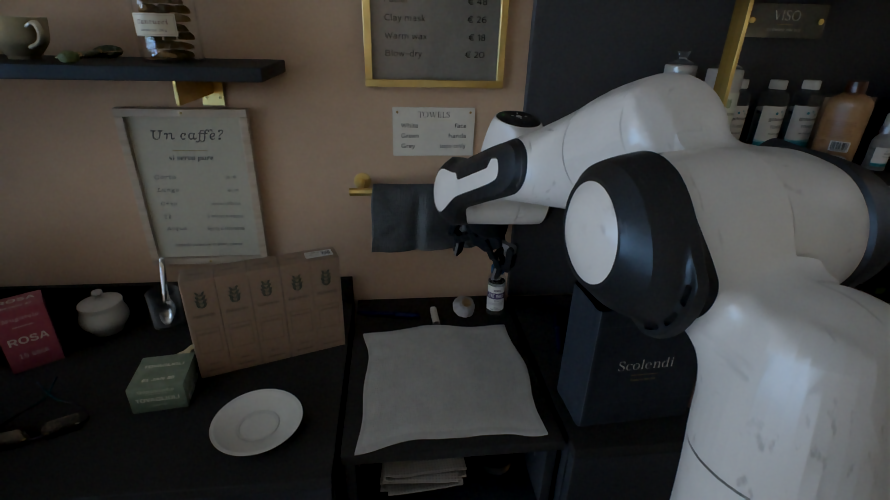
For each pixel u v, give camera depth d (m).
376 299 1.117
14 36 0.718
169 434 0.739
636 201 0.270
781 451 0.240
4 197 0.941
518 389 0.842
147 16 0.715
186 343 0.948
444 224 0.969
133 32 0.844
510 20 0.903
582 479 0.765
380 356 0.918
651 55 0.939
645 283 0.271
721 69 0.723
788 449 0.238
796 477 0.237
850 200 0.290
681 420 0.792
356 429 0.757
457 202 0.626
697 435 0.286
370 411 0.786
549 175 0.468
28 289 1.010
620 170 0.283
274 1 0.848
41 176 0.932
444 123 0.969
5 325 0.820
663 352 0.733
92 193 0.956
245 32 0.863
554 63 0.926
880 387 0.220
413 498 0.840
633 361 0.731
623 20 0.906
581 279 0.321
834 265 0.292
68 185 0.944
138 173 0.936
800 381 0.233
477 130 0.986
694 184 0.274
